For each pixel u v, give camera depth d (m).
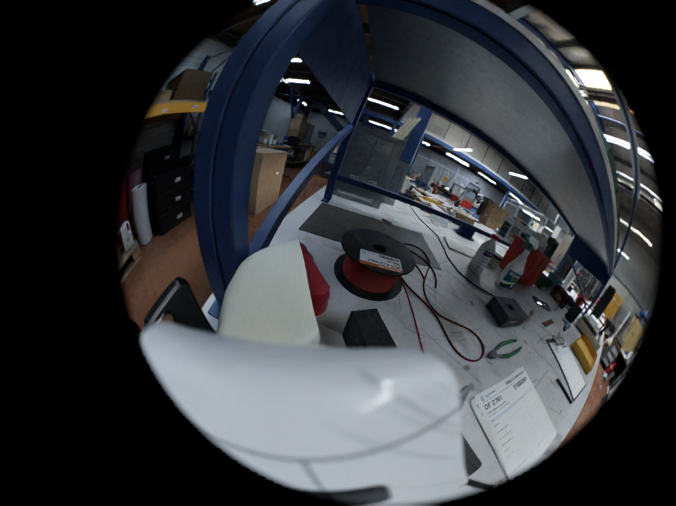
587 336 0.401
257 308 0.130
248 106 0.079
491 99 0.292
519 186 10.355
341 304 0.308
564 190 0.500
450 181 9.702
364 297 0.344
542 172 0.561
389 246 0.422
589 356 0.261
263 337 0.122
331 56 0.158
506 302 0.446
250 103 0.079
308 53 0.108
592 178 0.180
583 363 0.218
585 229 0.643
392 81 0.479
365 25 0.893
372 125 7.993
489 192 10.430
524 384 0.204
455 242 0.928
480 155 9.227
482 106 0.369
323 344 0.212
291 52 0.073
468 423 0.135
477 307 0.458
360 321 0.208
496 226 2.492
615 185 0.151
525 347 0.332
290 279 0.169
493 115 0.386
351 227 0.620
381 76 0.451
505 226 1.863
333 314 0.280
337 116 7.581
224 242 0.131
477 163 7.069
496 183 9.092
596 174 0.141
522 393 0.180
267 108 0.104
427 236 0.860
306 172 0.351
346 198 0.907
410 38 0.165
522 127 0.328
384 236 0.463
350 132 0.647
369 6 0.073
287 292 0.162
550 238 2.044
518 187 10.388
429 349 0.279
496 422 0.124
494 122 0.437
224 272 0.149
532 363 0.272
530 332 0.405
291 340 0.147
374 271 0.315
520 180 10.134
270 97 0.098
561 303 0.710
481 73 0.201
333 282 0.352
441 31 0.116
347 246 0.350
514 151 0.601
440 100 0.507
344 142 0.665
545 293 0.838
